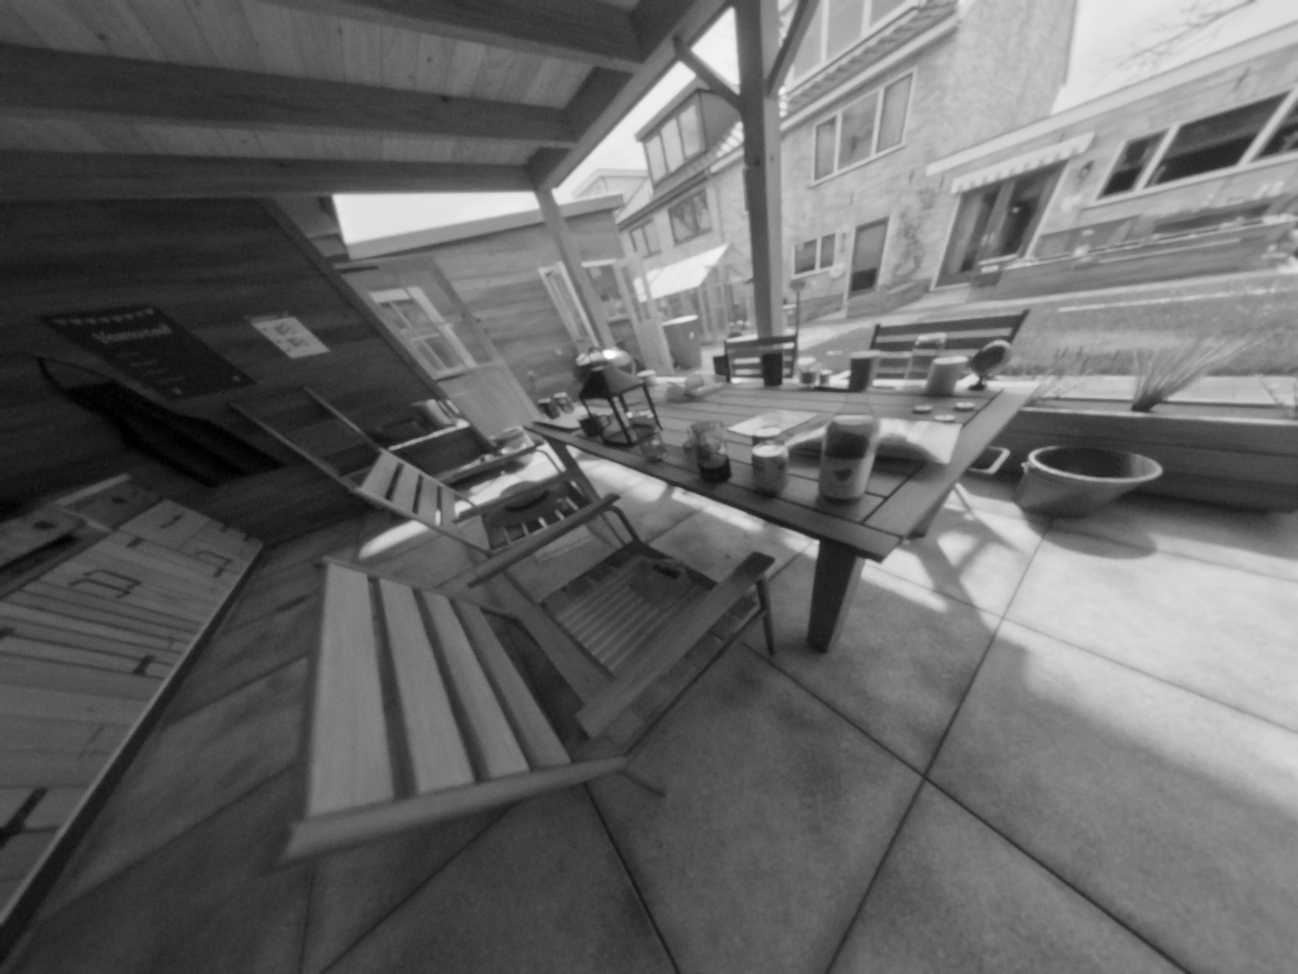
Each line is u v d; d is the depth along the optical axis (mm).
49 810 835
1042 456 1214
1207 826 549
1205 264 3974
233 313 1816
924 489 518
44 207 1399
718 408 1118
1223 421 952
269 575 2004
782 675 896
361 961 603
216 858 786
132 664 1192
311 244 1867
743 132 1315
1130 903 502
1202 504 1110
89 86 1041
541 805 751
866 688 828
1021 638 858
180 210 1589
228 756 1011
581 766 409
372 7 943
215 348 1831
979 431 640
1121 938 479
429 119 1493
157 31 1003
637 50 1354
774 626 1029
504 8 1092
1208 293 3070
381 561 1878
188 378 1815
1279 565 889
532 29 1151
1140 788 599
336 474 2336
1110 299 3771
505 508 1236
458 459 2886
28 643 1034
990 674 801
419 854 719
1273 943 455
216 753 1028
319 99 1300
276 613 1632
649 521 1690
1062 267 4708
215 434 1953
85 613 1202
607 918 590
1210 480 1048
